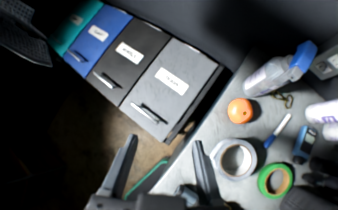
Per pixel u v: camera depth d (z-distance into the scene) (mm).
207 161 157
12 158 964
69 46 739
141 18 772
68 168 1369
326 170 266
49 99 1529
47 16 714
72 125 1435
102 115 1402
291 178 317
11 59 1804
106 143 1354
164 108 608
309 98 362
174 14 553
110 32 705
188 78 614
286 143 356
